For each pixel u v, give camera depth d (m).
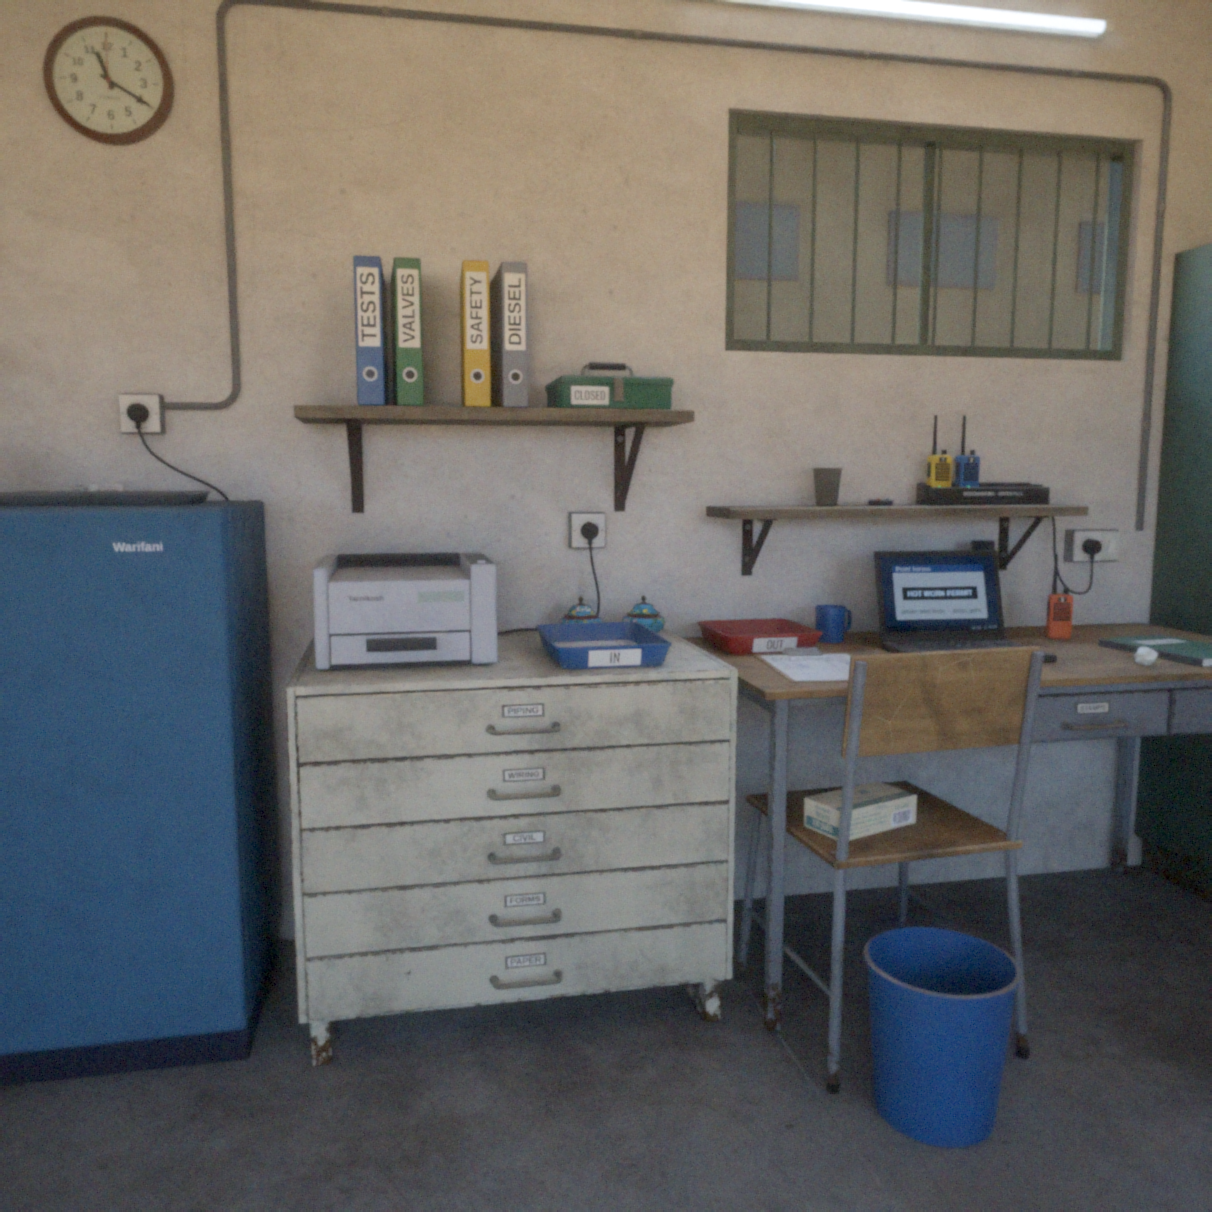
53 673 1.775
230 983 1.905
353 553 2.453
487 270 2.172
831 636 2.540
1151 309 2.791
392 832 1.930
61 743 1.792
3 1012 1.829
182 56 2.245
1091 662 2.283
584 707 1.976
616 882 2.035
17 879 1.805
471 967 1.996
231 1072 1.968
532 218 2.440
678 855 2.055
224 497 2.352
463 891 1.973
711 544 2.633
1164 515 2.853
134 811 1.831
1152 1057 2.019
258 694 2.188
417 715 1.912
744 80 2.500
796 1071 1.971
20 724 1.774
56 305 2.257
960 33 2.596
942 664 1.860
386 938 1.954
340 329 2.383
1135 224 2.773
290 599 2.437
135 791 1.827
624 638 2.364
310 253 2.349
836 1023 1.896
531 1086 1.923
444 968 1.985
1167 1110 1.849
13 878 1.804
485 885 1.980
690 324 2.549
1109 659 2.320
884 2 2.492
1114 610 2.900
